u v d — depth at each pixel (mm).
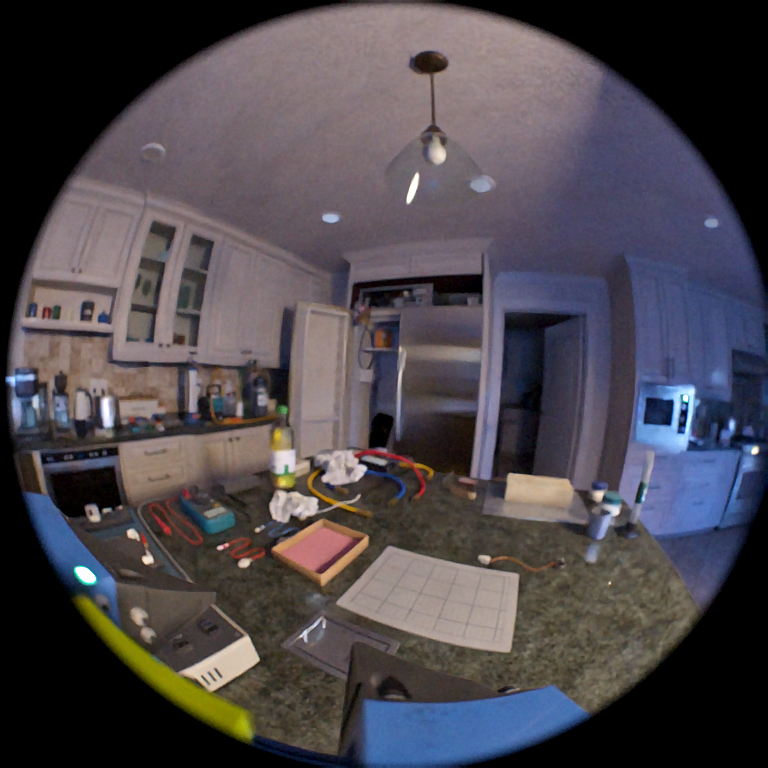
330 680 207
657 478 1447
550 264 2116
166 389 1722
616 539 501
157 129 507
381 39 358
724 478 1031
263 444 1960
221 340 1874
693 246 930
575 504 752
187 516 537
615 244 1450
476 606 371
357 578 452
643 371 1532
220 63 306
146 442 1140
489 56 383
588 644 213
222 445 1620
